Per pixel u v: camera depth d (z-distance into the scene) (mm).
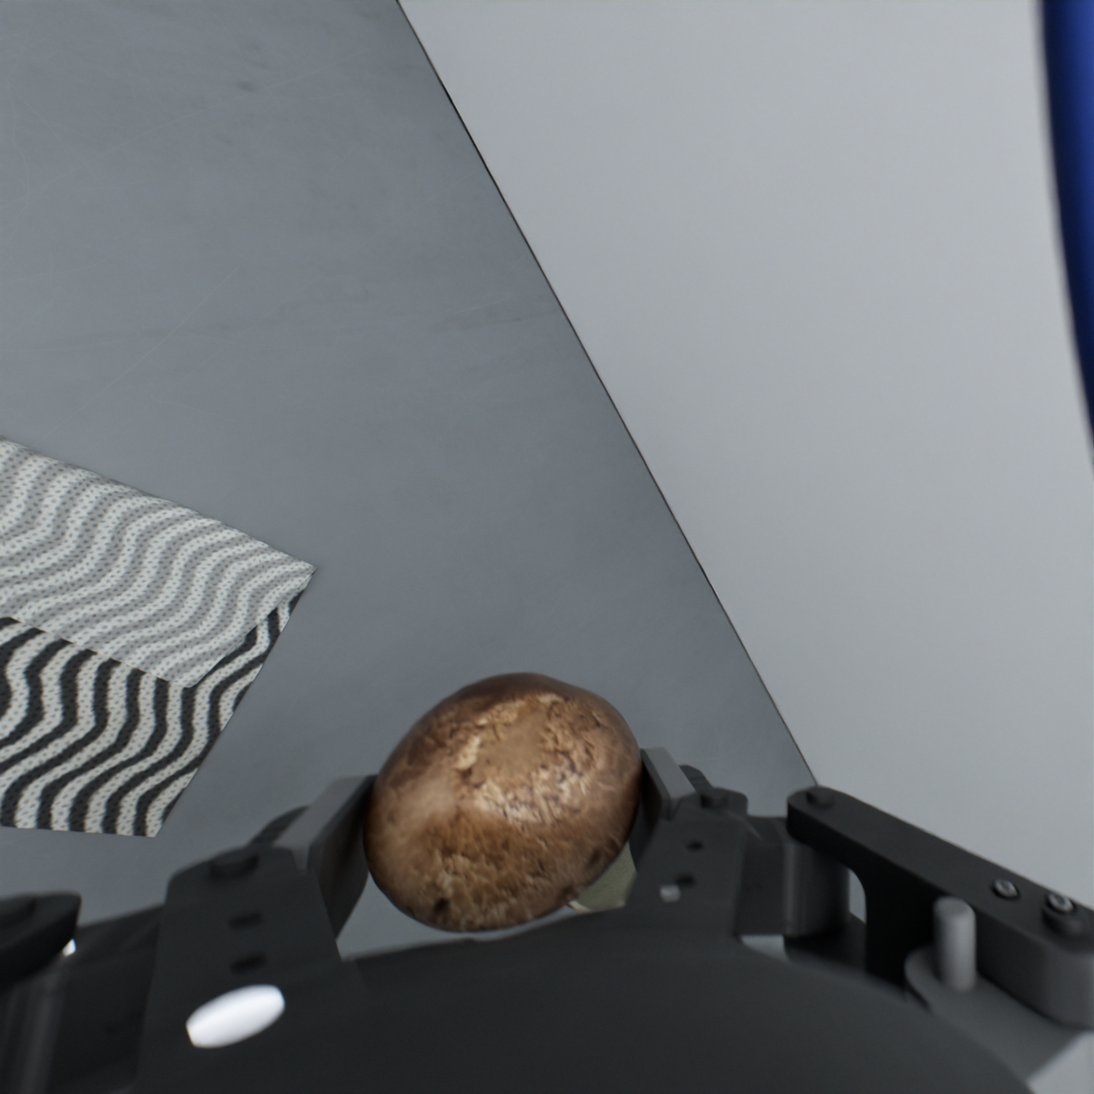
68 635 236
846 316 340
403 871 101
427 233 375
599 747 119
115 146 271
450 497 360
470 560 363
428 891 101
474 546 367
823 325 350
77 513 236
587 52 339
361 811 109
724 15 296
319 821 97
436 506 353
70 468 237
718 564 499
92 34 271
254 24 320
